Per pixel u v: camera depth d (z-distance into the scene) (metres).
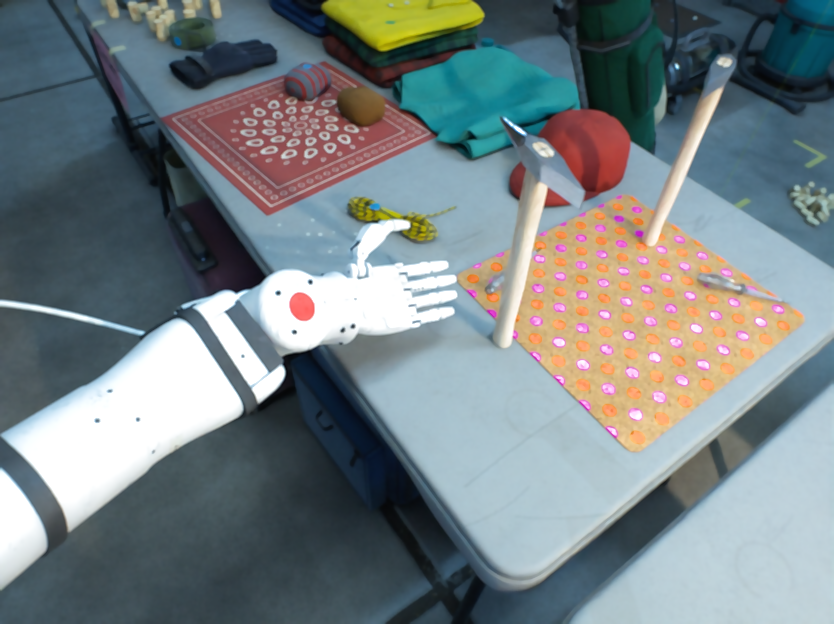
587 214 0.980
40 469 0.357
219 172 1.024
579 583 1.283
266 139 1.100
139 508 1.358
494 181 1.036
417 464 0.666
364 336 0.787
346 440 1.176
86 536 1.308
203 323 0.467
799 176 2.401
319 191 0.997
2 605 1.202
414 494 1.314
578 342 0.791
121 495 1.377
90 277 1.855
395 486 1.259
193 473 1.423
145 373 0.432
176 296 1.814
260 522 1.349
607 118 1.031
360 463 1.169
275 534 1.331
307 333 0.529
